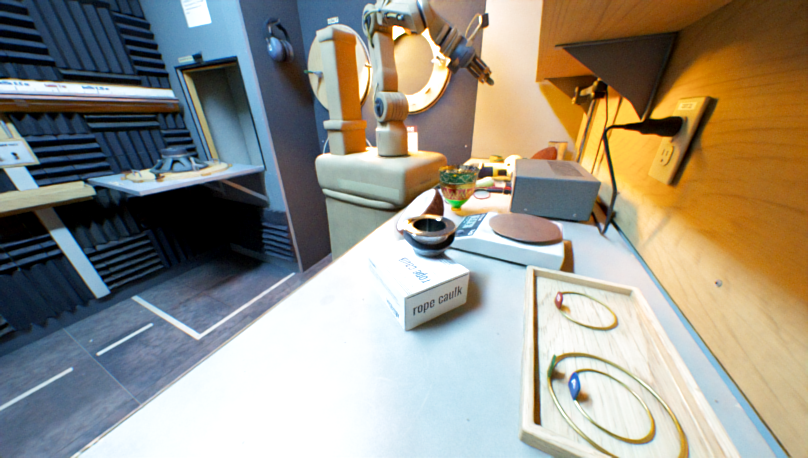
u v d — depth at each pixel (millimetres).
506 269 376
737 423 187
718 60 306
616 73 460
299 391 214
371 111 1462
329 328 277
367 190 804
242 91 1808
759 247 213
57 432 900
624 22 359
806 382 166
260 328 278
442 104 1276
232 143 1919
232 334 1295
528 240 367
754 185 228
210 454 175
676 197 337
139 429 190
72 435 891
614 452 169
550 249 359
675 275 310
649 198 404
